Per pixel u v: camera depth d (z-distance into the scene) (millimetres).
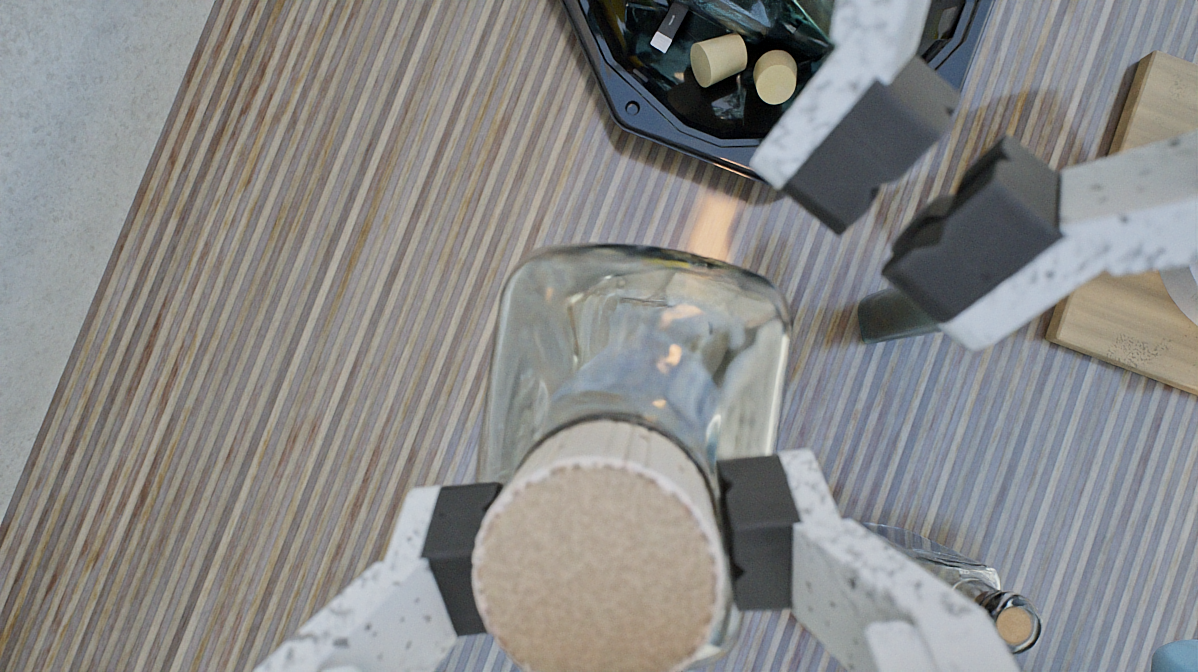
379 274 450
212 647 439
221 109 456
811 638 435
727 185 450
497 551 88
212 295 450
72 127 493
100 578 442
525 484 86
